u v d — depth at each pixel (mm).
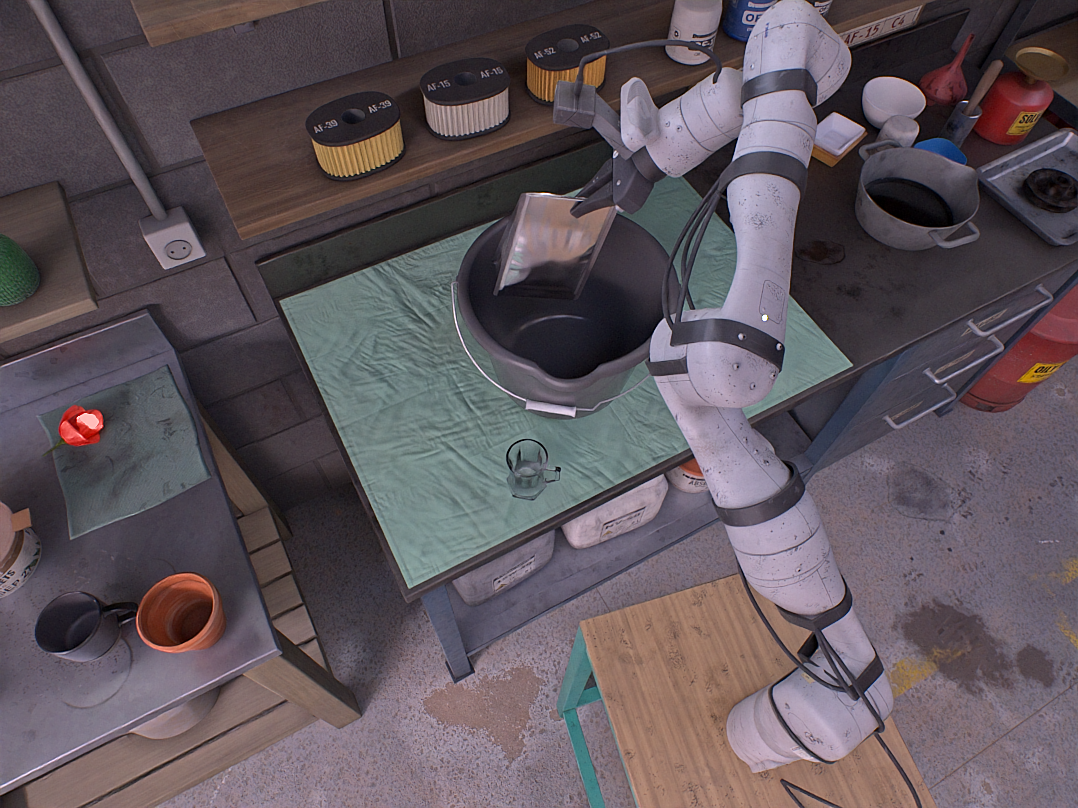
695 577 2038
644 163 821
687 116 765
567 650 1929
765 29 682
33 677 1073
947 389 2015
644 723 1044
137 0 746
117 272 1218
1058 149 1670
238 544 1184
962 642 1960
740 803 994
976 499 2177
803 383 1329
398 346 1354
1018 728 1851
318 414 1826
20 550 1112
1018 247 1514
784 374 1338
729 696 1065
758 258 639
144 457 1260
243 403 1643
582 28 1096
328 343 1354
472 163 1414
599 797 1634
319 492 2123
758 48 688
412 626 1954
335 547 2063
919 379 1814
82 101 984
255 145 1046
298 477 2003
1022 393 2243
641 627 1114
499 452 1244
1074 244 1522
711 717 1050
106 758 1563
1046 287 1706
